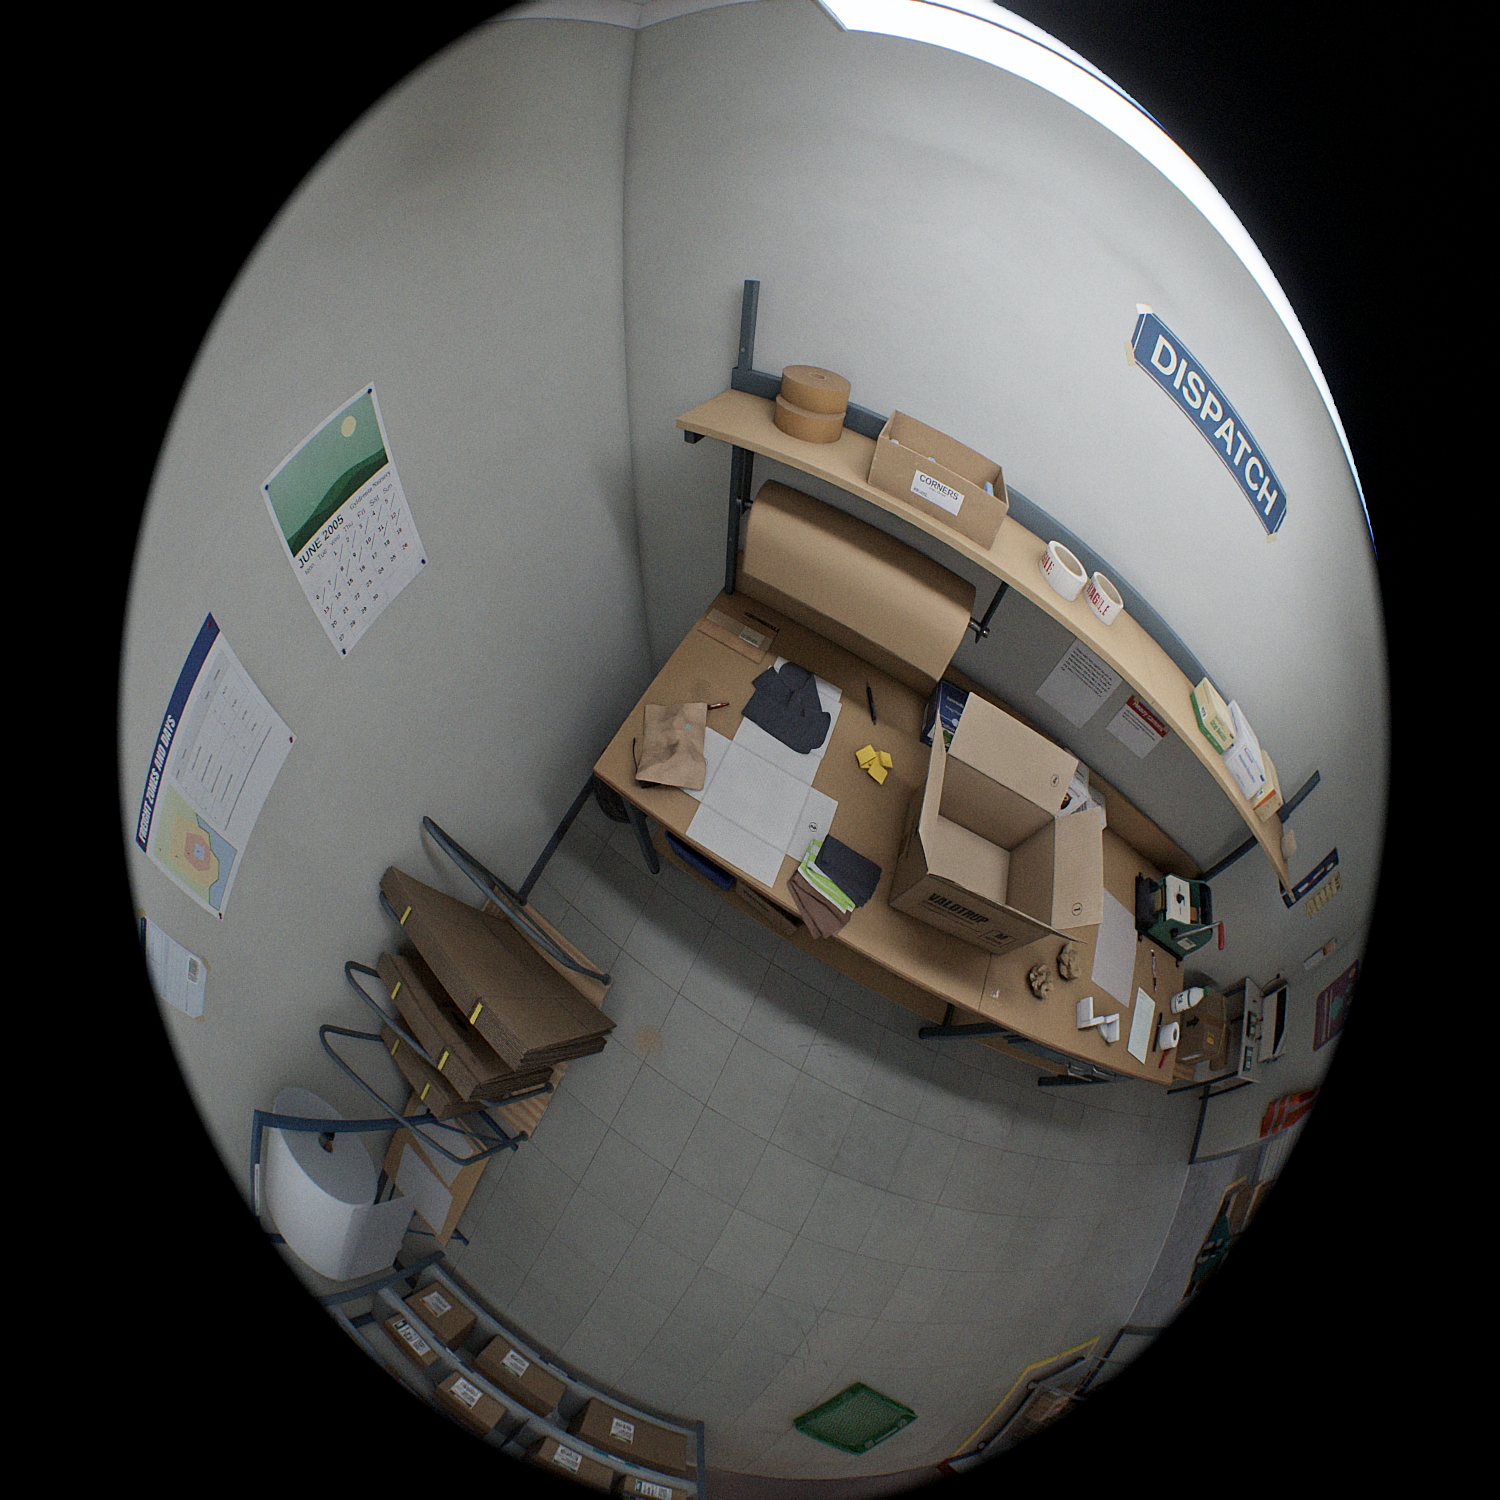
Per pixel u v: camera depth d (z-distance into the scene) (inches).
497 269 19.30
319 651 19.55
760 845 39.45
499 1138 43.38
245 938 11.67
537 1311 25.79
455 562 31.84
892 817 42.35
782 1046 58.98
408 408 19.59
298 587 15.70
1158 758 34.33
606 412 42.08
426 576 29.03
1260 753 17.59
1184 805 34.12
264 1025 11.93
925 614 32.60
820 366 32.19
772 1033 59.92
